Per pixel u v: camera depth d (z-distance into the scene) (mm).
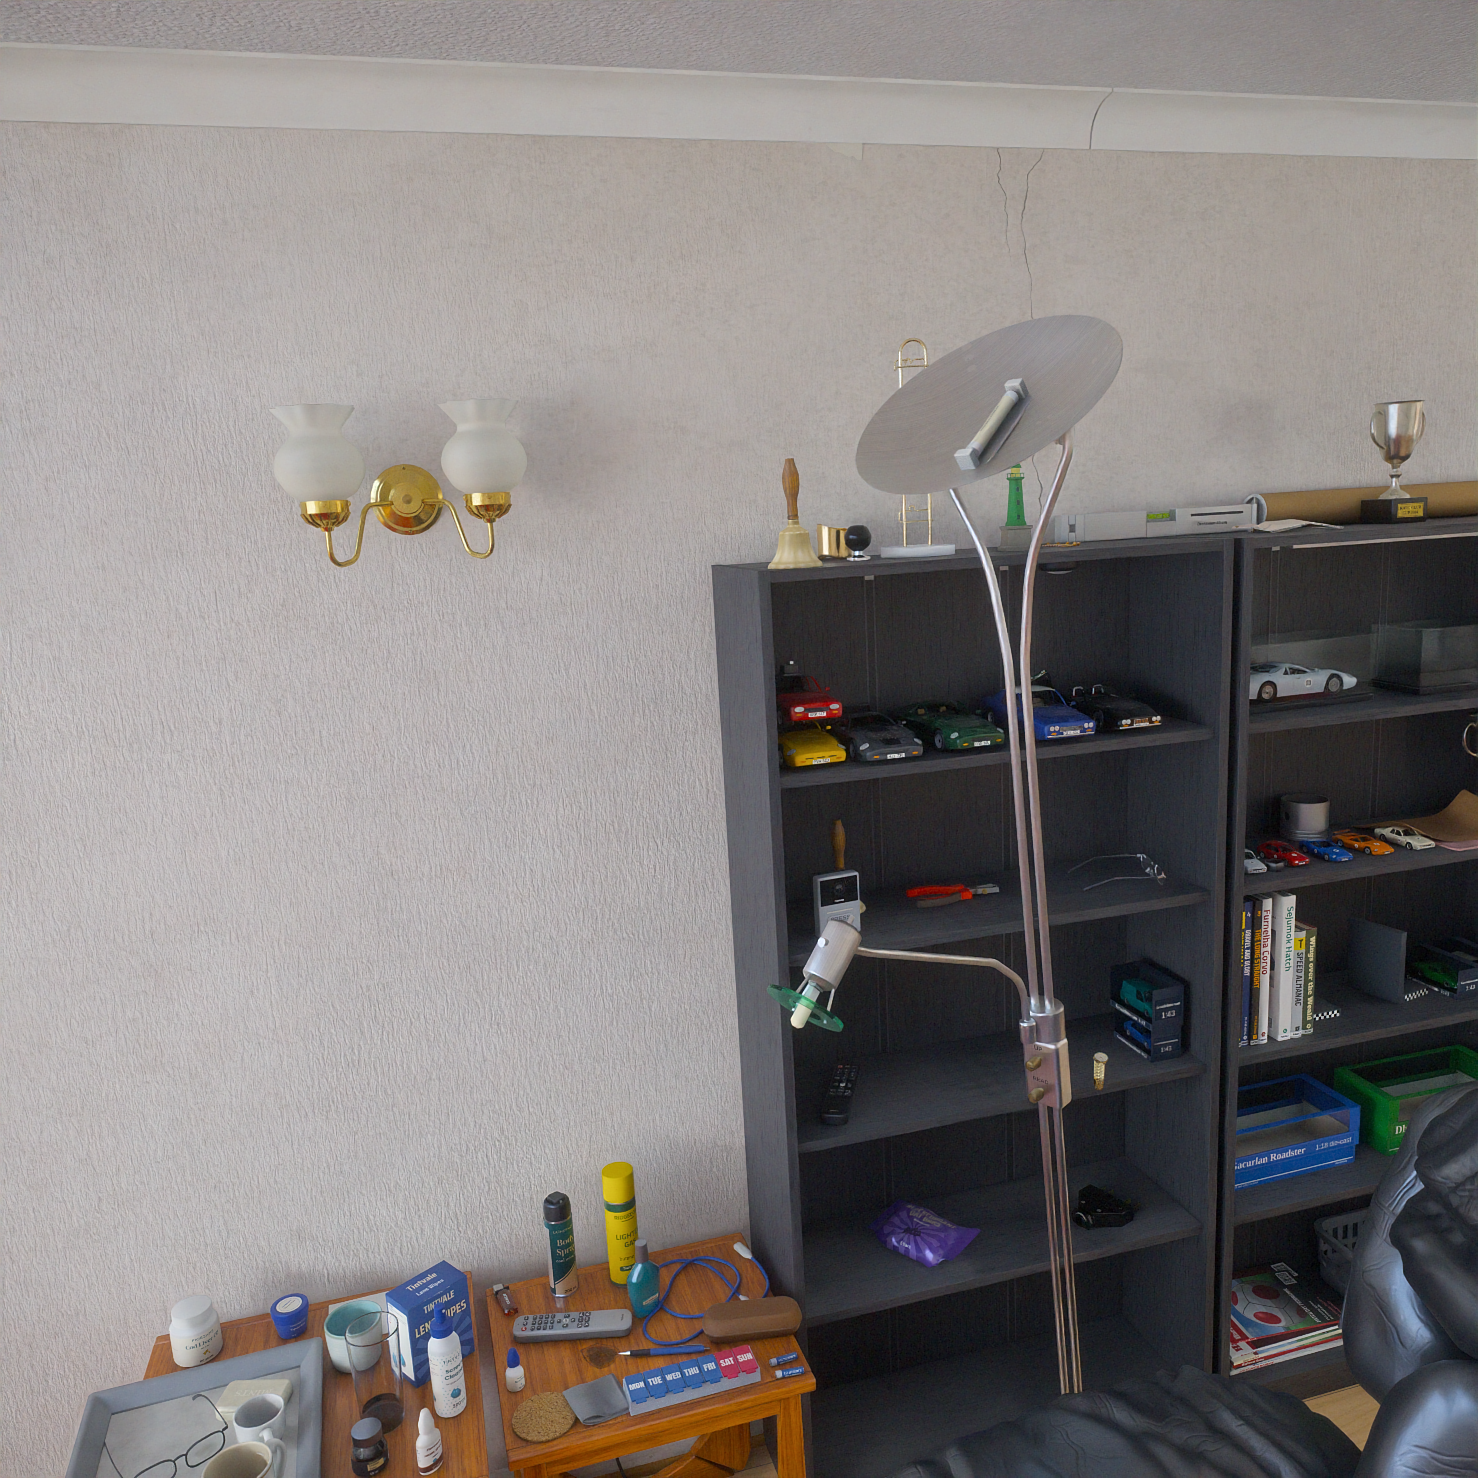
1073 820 2239
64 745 1771
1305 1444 1414
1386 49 1842
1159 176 2078
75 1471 1618
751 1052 2066
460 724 1921
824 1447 2170
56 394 1689
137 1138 1898
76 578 1736
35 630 1734
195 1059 1901
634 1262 2031
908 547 1900
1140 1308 2410
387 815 1915
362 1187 2012
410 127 1744
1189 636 2032
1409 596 2356
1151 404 2151
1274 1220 2546
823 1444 2177
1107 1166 2373
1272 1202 2226
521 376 1853
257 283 1732
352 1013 1956
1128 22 1679
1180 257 2115
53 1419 1941
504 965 2010
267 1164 1962
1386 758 2411
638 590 1960
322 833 1893
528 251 1823
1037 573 2130
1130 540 2071
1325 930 2446
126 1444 1691
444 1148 2039
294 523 1802
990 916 1981
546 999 2041
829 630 2043
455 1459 1643
